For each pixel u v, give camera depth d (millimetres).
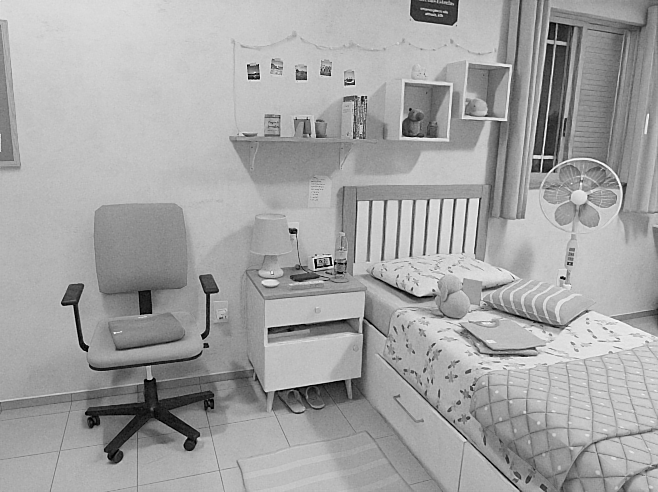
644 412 1329
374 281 2577
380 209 2699
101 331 2083
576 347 1841
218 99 2305
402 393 2063
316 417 2324
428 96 2672
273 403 2434
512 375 1508
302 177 2536
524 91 2688
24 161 2083
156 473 1904
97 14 2052
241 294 2556
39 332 2262
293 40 2361
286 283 2331
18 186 2097
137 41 2129
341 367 2378
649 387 1472
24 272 2182
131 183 2256
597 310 3543
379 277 2529
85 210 2214
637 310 3705
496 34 2735
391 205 2717
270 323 2195
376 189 2657
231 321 2581
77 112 2112
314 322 2480
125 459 1978
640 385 1486
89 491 1790
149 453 2022
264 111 2392
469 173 2883
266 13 2289
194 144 2314
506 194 2863
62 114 2093
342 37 2440
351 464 1988
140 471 1911
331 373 2366
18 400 2289
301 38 2357
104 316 2350
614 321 2066
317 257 2542
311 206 2588
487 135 2867
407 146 2703
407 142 2697
